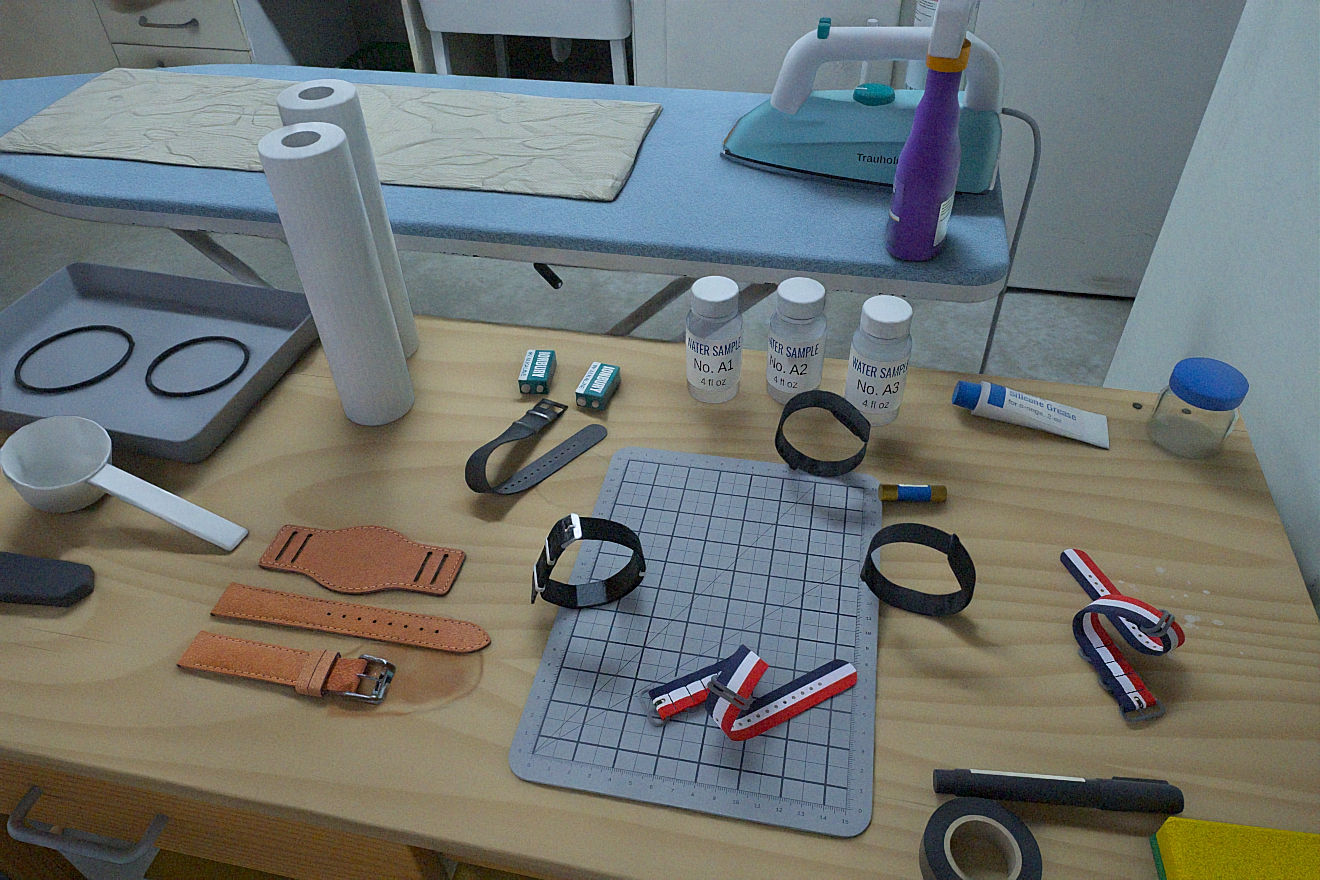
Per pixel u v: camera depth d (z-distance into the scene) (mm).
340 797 556
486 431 800
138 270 945
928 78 761
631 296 2389
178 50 2609
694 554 687
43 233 2710
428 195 956
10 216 2793
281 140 665
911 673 610
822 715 585
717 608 650
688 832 535
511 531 712
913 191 792
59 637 648
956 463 756
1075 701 592
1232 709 585
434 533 713
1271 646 619
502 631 643
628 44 2922
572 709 593
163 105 1137
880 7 1958
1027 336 2219
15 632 652
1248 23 974
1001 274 834
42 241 2675
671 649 625
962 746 571
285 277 2498
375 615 650
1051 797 532
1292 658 611
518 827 539
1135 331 1220
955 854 522
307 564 687
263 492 751
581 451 775
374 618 648
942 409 807
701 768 561
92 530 724
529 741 577
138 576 688
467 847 535
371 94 1140
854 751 567
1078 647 622
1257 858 487
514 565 687
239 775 568
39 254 2621
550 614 653
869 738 573
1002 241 861
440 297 2407
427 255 2565
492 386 846
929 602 648
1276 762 558
